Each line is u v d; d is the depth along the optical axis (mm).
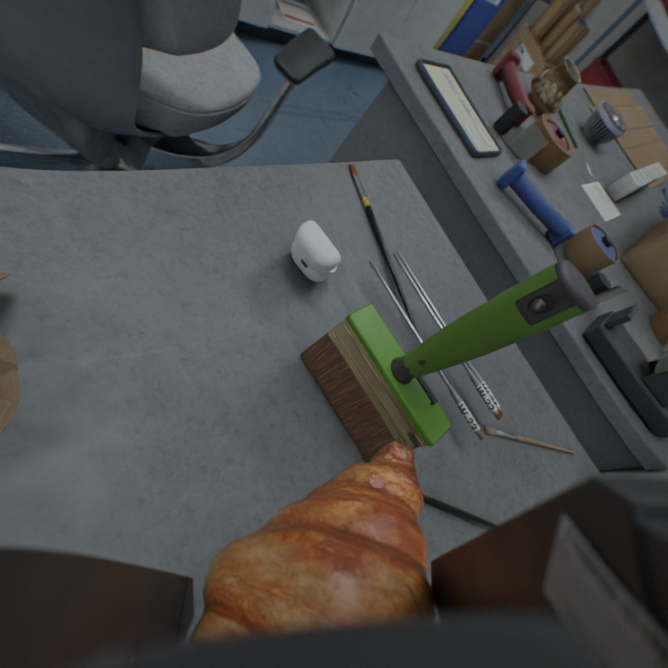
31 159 1000
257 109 1789
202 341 328
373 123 724
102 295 299
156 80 739
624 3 3266
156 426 284
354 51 2330
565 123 1118
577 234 737
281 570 101
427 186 697
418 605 103
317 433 354
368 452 364
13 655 57
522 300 230
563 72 959
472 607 85
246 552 108
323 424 361
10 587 55
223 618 101
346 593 96
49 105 776
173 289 332
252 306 369
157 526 261
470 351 264
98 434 263
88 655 71
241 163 1597
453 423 461
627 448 629
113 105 684
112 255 315
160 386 296
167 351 309
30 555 57
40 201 303
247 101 920
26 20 617
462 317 265
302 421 350
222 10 614
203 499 282
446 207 687
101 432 264
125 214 336
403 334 475
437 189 687
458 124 673
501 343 250
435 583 114
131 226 334
